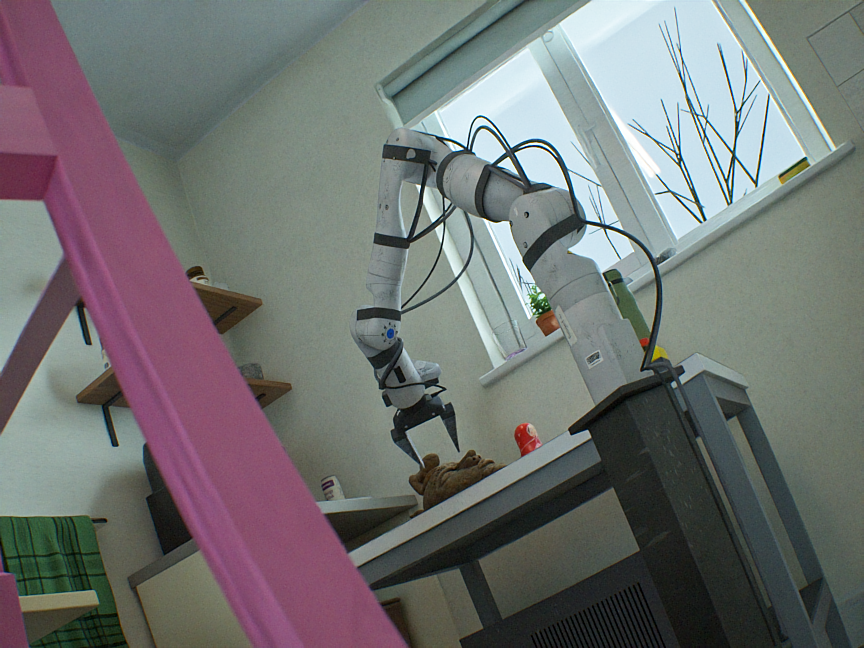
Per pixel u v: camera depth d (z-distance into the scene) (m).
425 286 2.637
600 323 1.313
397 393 1.806
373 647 0.252
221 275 2.996
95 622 1.775
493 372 2.477
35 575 1.695
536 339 2.582
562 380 2.414
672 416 1.280
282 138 2.949
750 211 2.204
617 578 1.631
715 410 1.483
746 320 2.206
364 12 2.865
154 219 0.347
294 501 0.279
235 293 2.735
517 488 1.633
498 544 2.209
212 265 3.020
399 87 2.789
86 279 0.321
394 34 2.799
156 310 0.308
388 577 1.765
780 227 2.190
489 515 1.652
